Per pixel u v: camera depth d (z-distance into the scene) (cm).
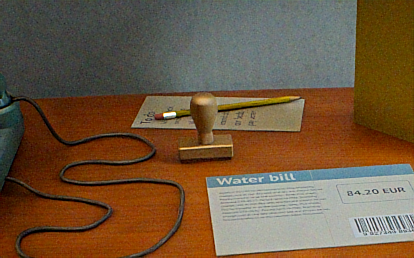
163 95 113.5
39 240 85.1
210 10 111.6
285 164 98.4
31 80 113.7
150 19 111.3
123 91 115.8
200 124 96.5
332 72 117.4
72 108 110.2
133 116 108.3
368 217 89.1
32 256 82.8
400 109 102.3
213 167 97.6
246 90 115.0
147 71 114.8
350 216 89.2
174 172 96.6
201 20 112.1
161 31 112.3
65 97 113.0
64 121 107.1
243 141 102.9
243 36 113.7
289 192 93.0
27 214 89.0
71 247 84.2
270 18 112.9
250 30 113.4
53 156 99.5
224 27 112.9
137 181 94.6
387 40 99.6
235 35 113.6
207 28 112.7
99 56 113.1
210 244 85.0
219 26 112.7
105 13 110.3
